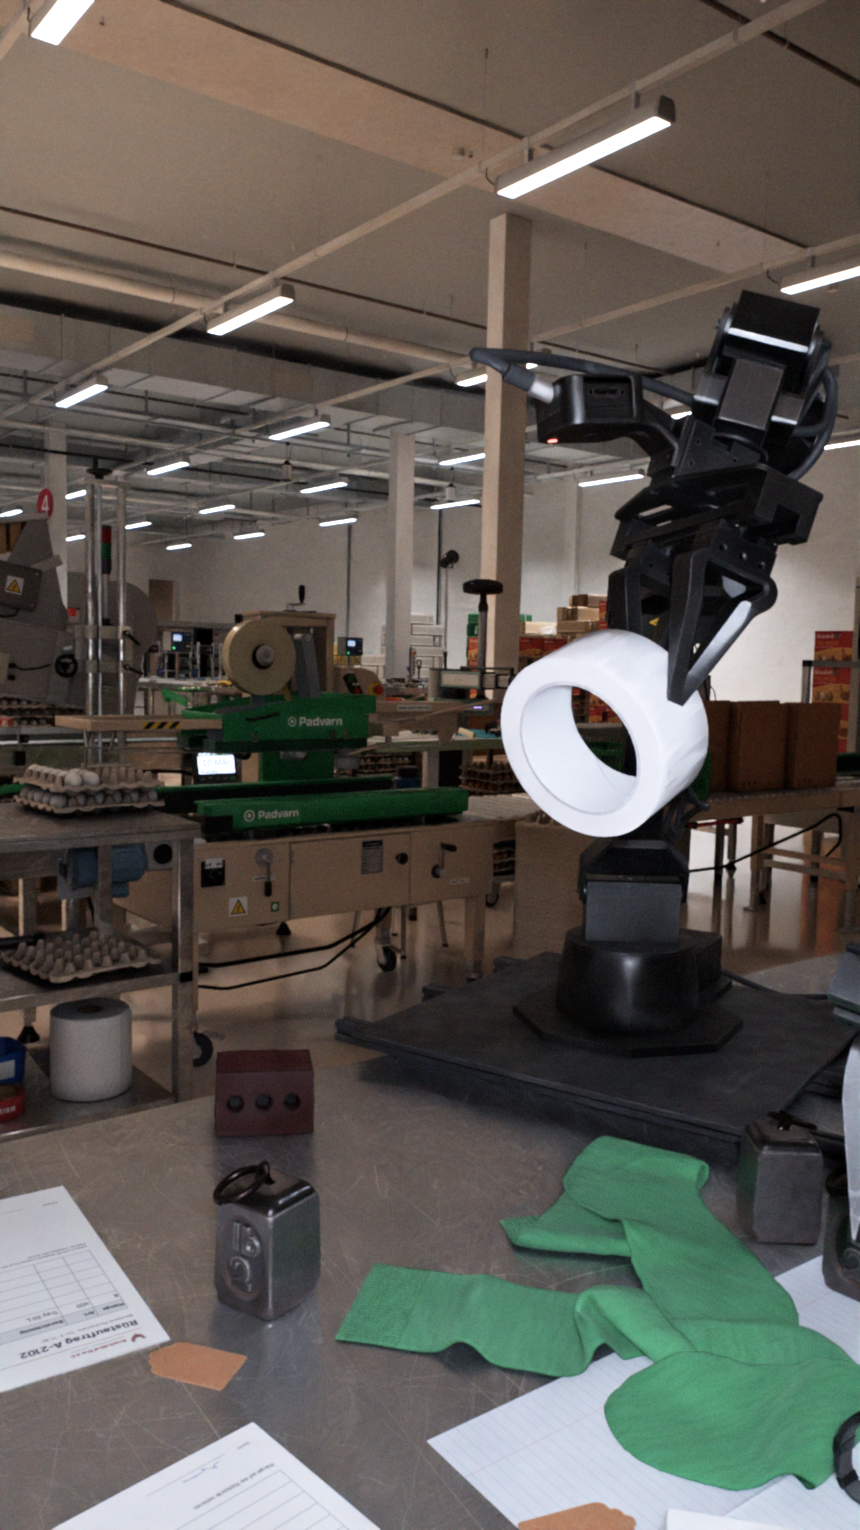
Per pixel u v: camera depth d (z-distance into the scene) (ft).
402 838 12.416
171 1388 1.912
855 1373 1.882
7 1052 9.723
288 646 12.545
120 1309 2.135
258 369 52.864
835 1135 2.846
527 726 2.163
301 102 30.047
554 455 66.976
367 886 12.194
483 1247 2.396
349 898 12.069
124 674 14.545
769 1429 1.790
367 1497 1.673
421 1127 3.004
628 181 34.487
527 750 2.174
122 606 14.450
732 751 16.454
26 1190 2.602
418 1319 2.114
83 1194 2.589
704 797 15.352
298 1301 2.162
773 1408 1.836
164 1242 2.386
